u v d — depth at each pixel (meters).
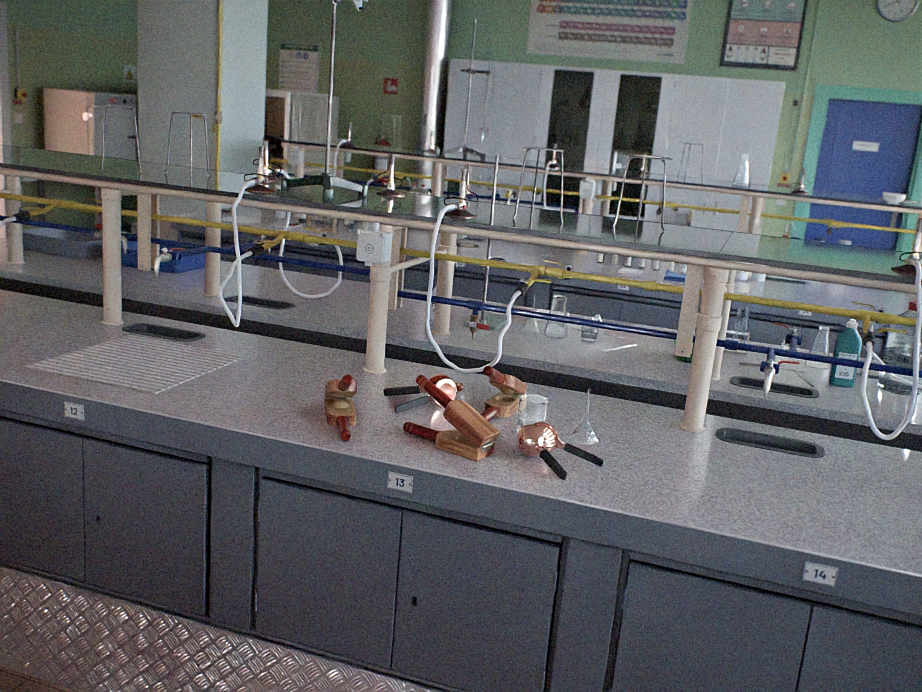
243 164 6.414
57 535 2.515
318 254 5.400
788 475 2.238
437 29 8.546
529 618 2.100
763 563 1.873
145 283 3.718
